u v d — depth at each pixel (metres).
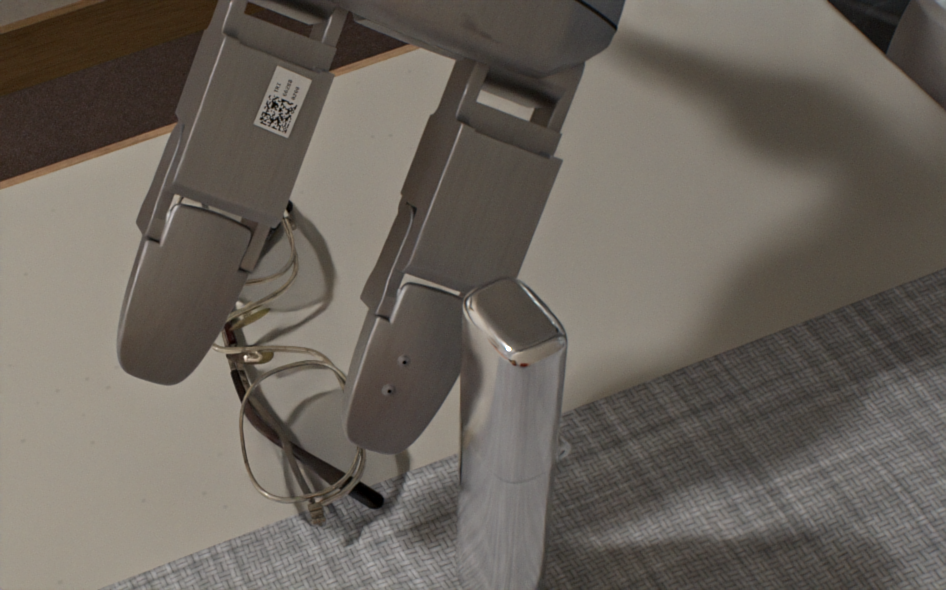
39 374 0.503
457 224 0.387
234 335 0.499
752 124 0.539
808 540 0.437
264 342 0.502
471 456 0.391
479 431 0.380
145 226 0.383
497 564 0.407
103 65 1.923
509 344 0.352
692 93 0.551
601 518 0.448
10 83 1.900
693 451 0.459
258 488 0.449
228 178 0.374
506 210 0.389
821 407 0.464
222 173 0.373
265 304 0.511
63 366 0.504
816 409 0.463
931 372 0.467
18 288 0.526
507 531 0.395
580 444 0.464
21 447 0.486
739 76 0.554
